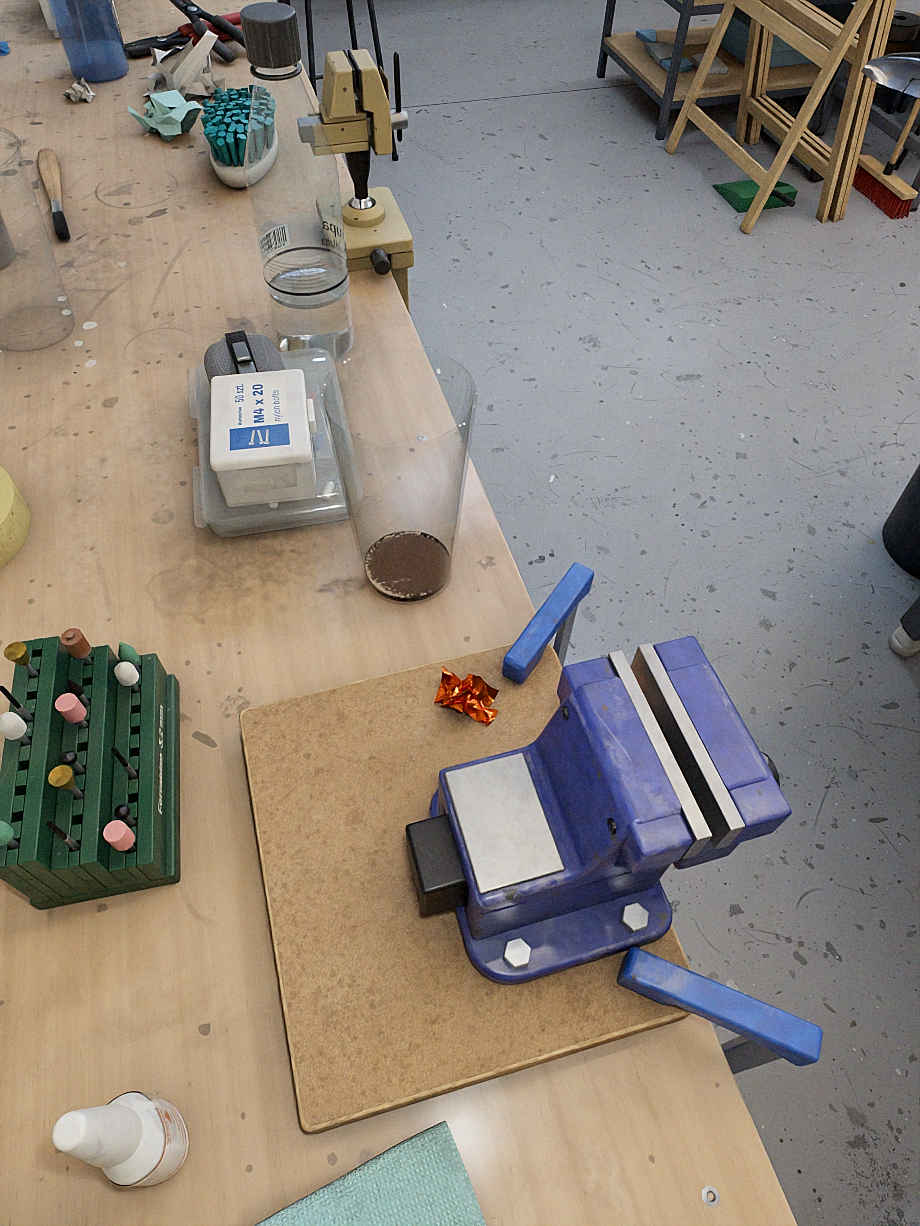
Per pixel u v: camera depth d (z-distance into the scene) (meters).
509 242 2.721
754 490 2.029
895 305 2.540
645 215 2.848
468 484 0.551
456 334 2.401
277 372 0.509
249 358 0.526
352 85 0.614
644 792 0.275
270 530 0.522
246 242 0.733
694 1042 0.349
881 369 2.340
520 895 0.299
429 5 4.080
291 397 0.495
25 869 0.335
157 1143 0.289
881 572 1.874
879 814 1.515
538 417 2.181
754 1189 0.318
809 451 2.121
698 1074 0.341
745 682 1.685
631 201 2.907
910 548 1.833
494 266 2.629
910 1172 1.181
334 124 0.639
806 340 2.418
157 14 1.071
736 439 2.143
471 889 0.301
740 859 1.458
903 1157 1.192
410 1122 0.329
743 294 2.560
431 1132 0.323
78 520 0.524
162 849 0.376
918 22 3.491
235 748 0.428
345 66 0.610
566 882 0.302
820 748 1.596
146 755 0.388
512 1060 0.324
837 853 1.468
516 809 0.314
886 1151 1.196
